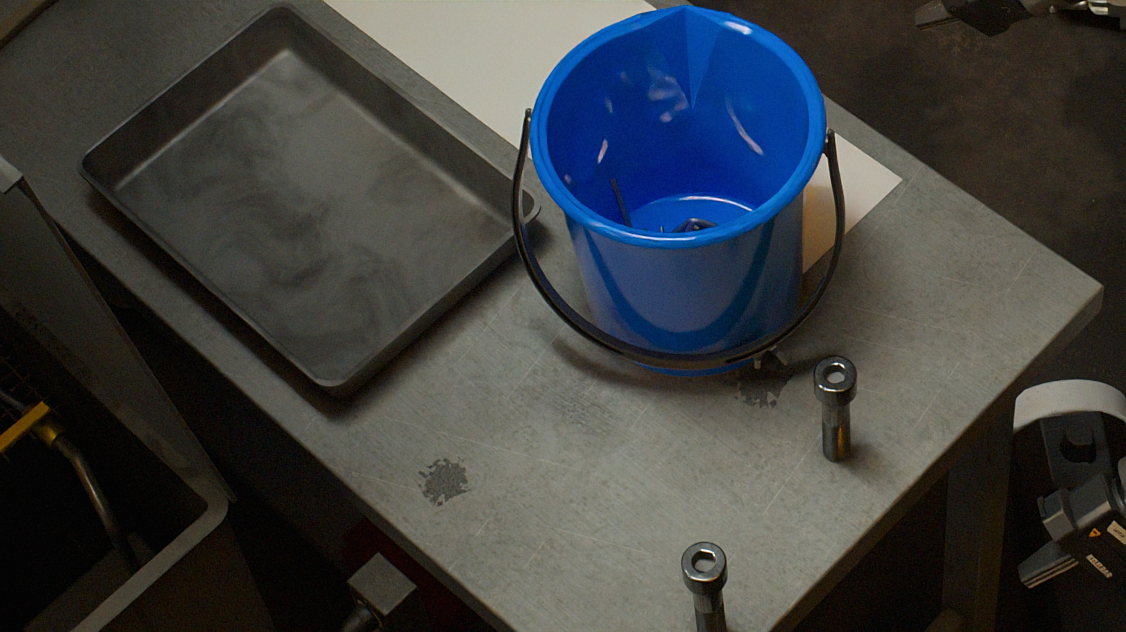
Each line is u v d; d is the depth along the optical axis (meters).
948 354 2.415
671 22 2.346
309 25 2.593
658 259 2.216
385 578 2.322
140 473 2.406
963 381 2.396
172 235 2.484
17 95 2.600
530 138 2.242
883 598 3.235
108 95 2.602
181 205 2.508
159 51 2.642
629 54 2.346
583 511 2.297
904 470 2.332
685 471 2.327
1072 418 3.169
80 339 2.213
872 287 2.464
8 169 1.781
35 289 2.199
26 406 2.360
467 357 2.403
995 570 2.921
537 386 2.383
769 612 2.234
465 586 2.244
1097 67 3.815
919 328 2.434
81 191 2.520
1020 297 2.459
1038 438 3.157
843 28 3.857
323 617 3.196
